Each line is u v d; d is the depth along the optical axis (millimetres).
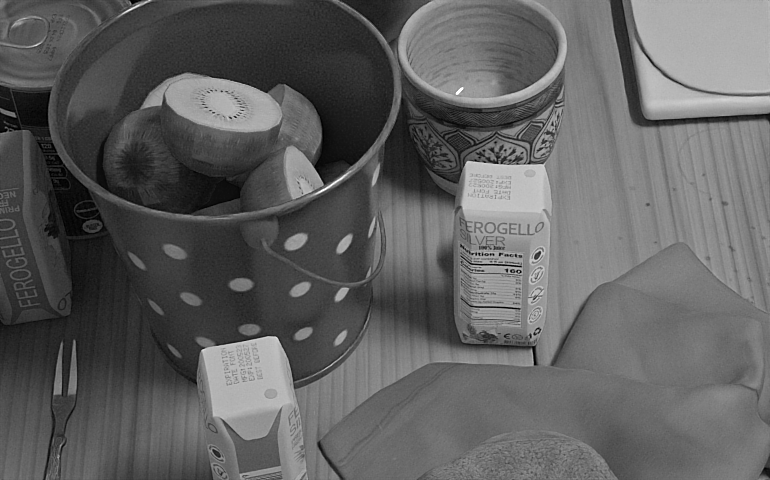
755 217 1008
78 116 859
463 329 931
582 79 1080
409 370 932
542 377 895
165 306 869
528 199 874
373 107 892
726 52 1065
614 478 861
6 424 904
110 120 890
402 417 901
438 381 910
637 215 1007
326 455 892
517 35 1014
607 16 1119
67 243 951
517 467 864
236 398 791
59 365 921
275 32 910
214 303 852
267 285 844
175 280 842
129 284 966
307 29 902
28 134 899
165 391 920
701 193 1020
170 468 888
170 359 926
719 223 1005
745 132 1053
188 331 880
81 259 978
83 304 957
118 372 927
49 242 909
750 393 877
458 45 1021
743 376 888
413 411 901
